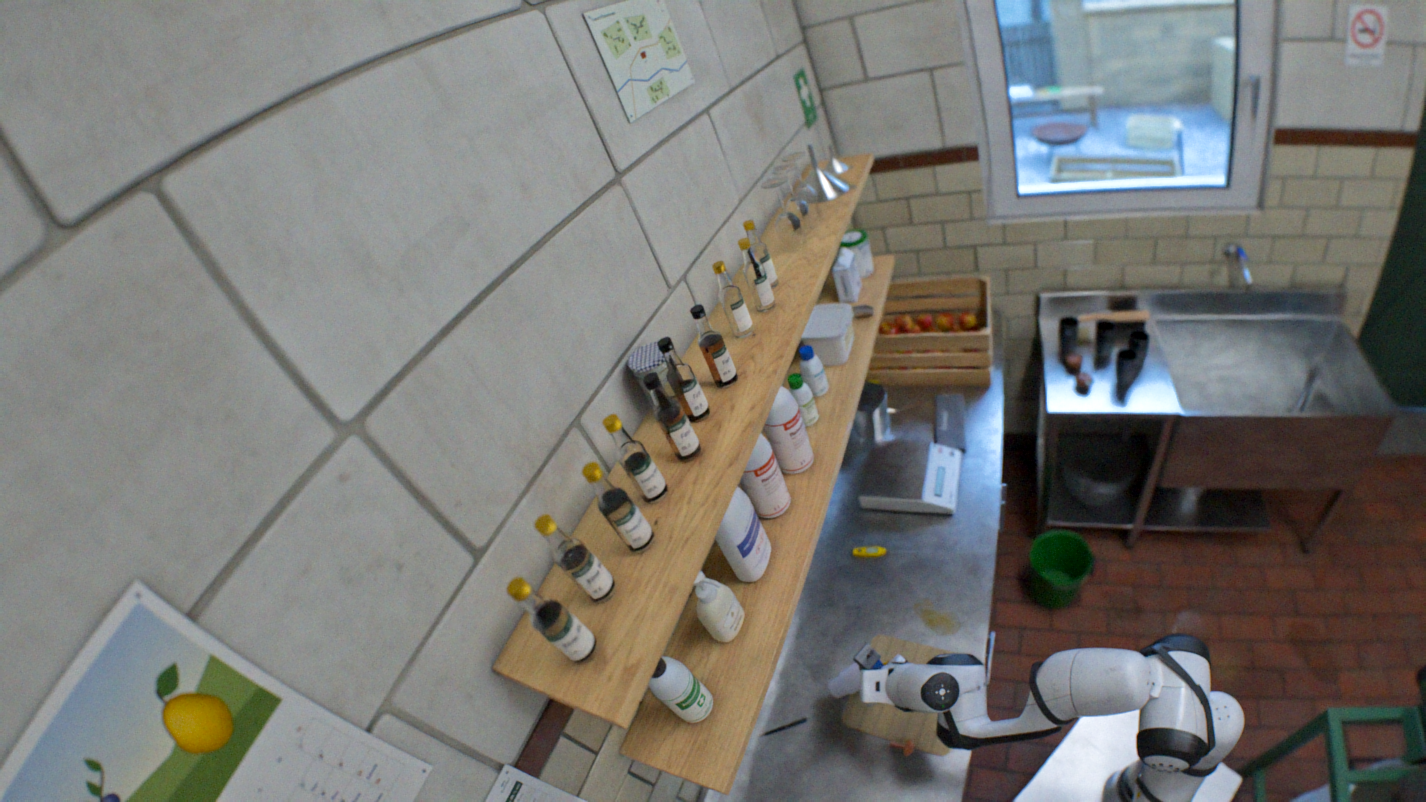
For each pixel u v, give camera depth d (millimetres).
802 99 1704
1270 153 1299
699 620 1060
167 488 356
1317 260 1406
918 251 2187
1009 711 1798
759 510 1179
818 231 1306
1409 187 1206
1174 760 550
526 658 665
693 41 1106
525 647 680
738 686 926
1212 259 1640
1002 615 2097
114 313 314
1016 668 1909
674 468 848
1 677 214
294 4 413
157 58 311
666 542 740
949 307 2147
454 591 633
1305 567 1585
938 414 1849
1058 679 716
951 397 1884
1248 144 1341
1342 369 1430
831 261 1212
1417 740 601
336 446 511
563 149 785
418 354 599
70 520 281
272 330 444
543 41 730
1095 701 656
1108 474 2182
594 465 666
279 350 454
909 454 1711
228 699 380
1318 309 1477
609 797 869
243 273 415
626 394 936
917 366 1968
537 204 747
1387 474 1599
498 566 696
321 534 488
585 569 655
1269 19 1065
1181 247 1671
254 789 383
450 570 627
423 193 586
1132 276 1842
